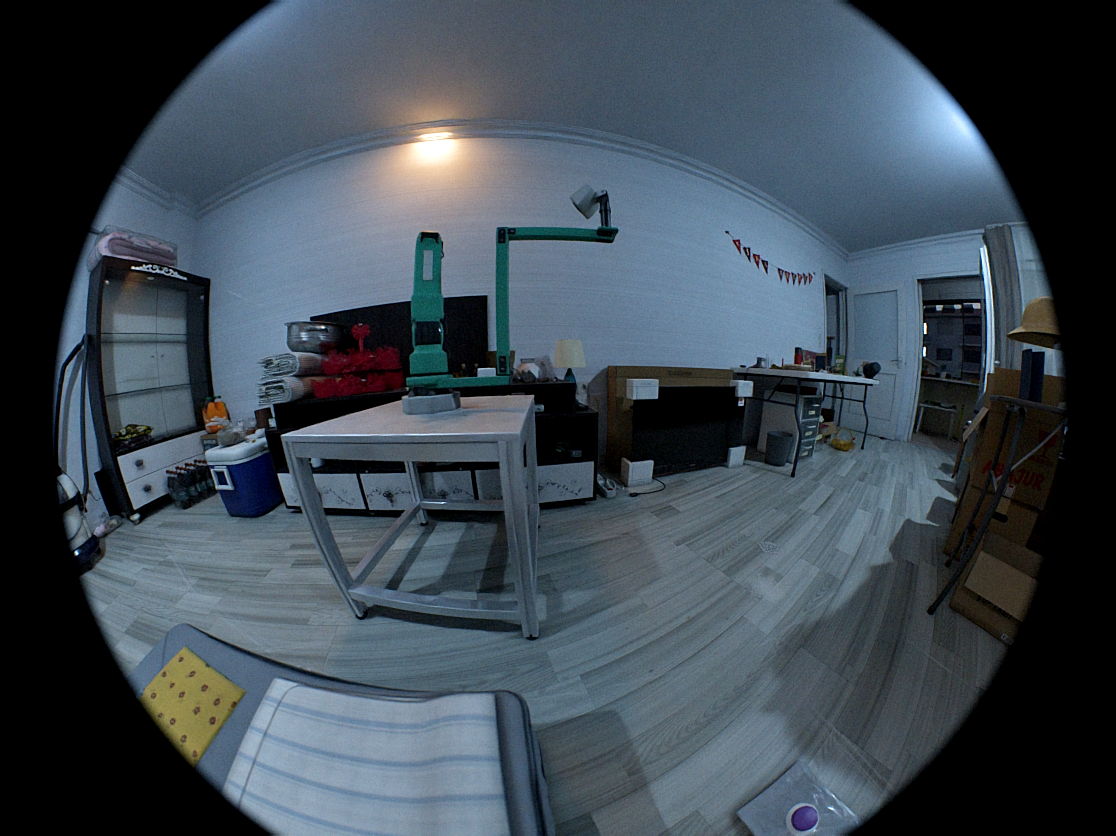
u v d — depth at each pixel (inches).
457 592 27.72
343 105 24.59
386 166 43.36
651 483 59.08
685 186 59.83
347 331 51.14
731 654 16.96
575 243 58.70
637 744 10.66
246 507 31.54
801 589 21.88
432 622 22.58
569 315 62.42
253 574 20.36
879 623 12.14
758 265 70.08
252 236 36.79
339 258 46.98
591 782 8.05
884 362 70.73
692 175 59.28
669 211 60.91
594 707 14.32
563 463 47.09
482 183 50.50
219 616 11.61
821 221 63.48
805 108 22.03
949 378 58.76
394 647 18.32
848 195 42.58
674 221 61.84
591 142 51.45
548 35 19.62
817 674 11.23
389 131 37.85
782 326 77.29
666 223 61.59
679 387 56.82
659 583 28.89
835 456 62.48
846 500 37.78
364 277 49.92
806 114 23.52
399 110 32.57
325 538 18.35
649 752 9.84
